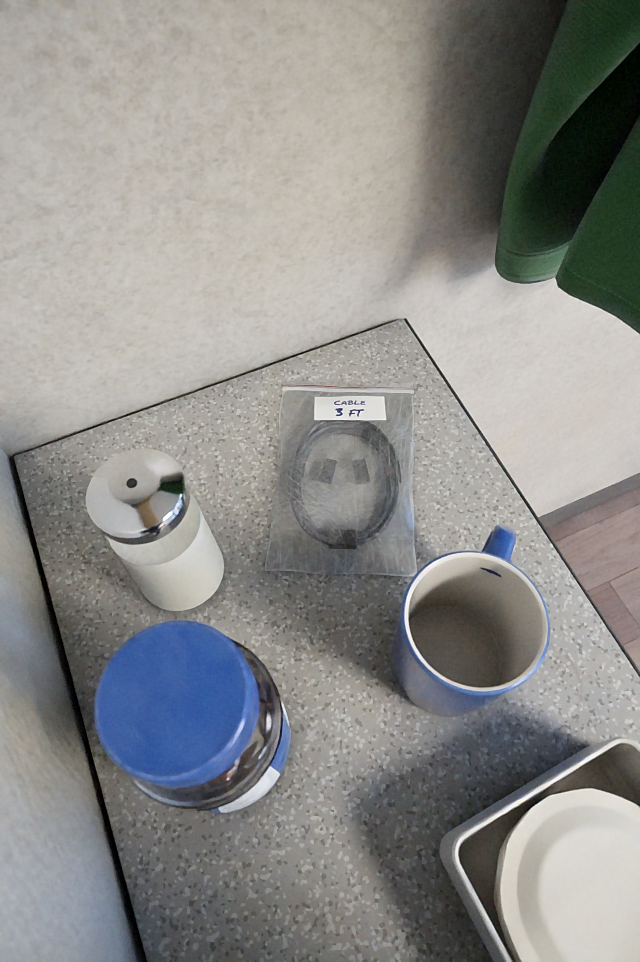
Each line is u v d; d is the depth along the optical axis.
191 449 0.509
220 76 0.339
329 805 0.393
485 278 0.585
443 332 0.629
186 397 0.532
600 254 0.394
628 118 0.389
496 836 0.382
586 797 0.357
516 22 0.386
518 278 0.514
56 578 0.460
